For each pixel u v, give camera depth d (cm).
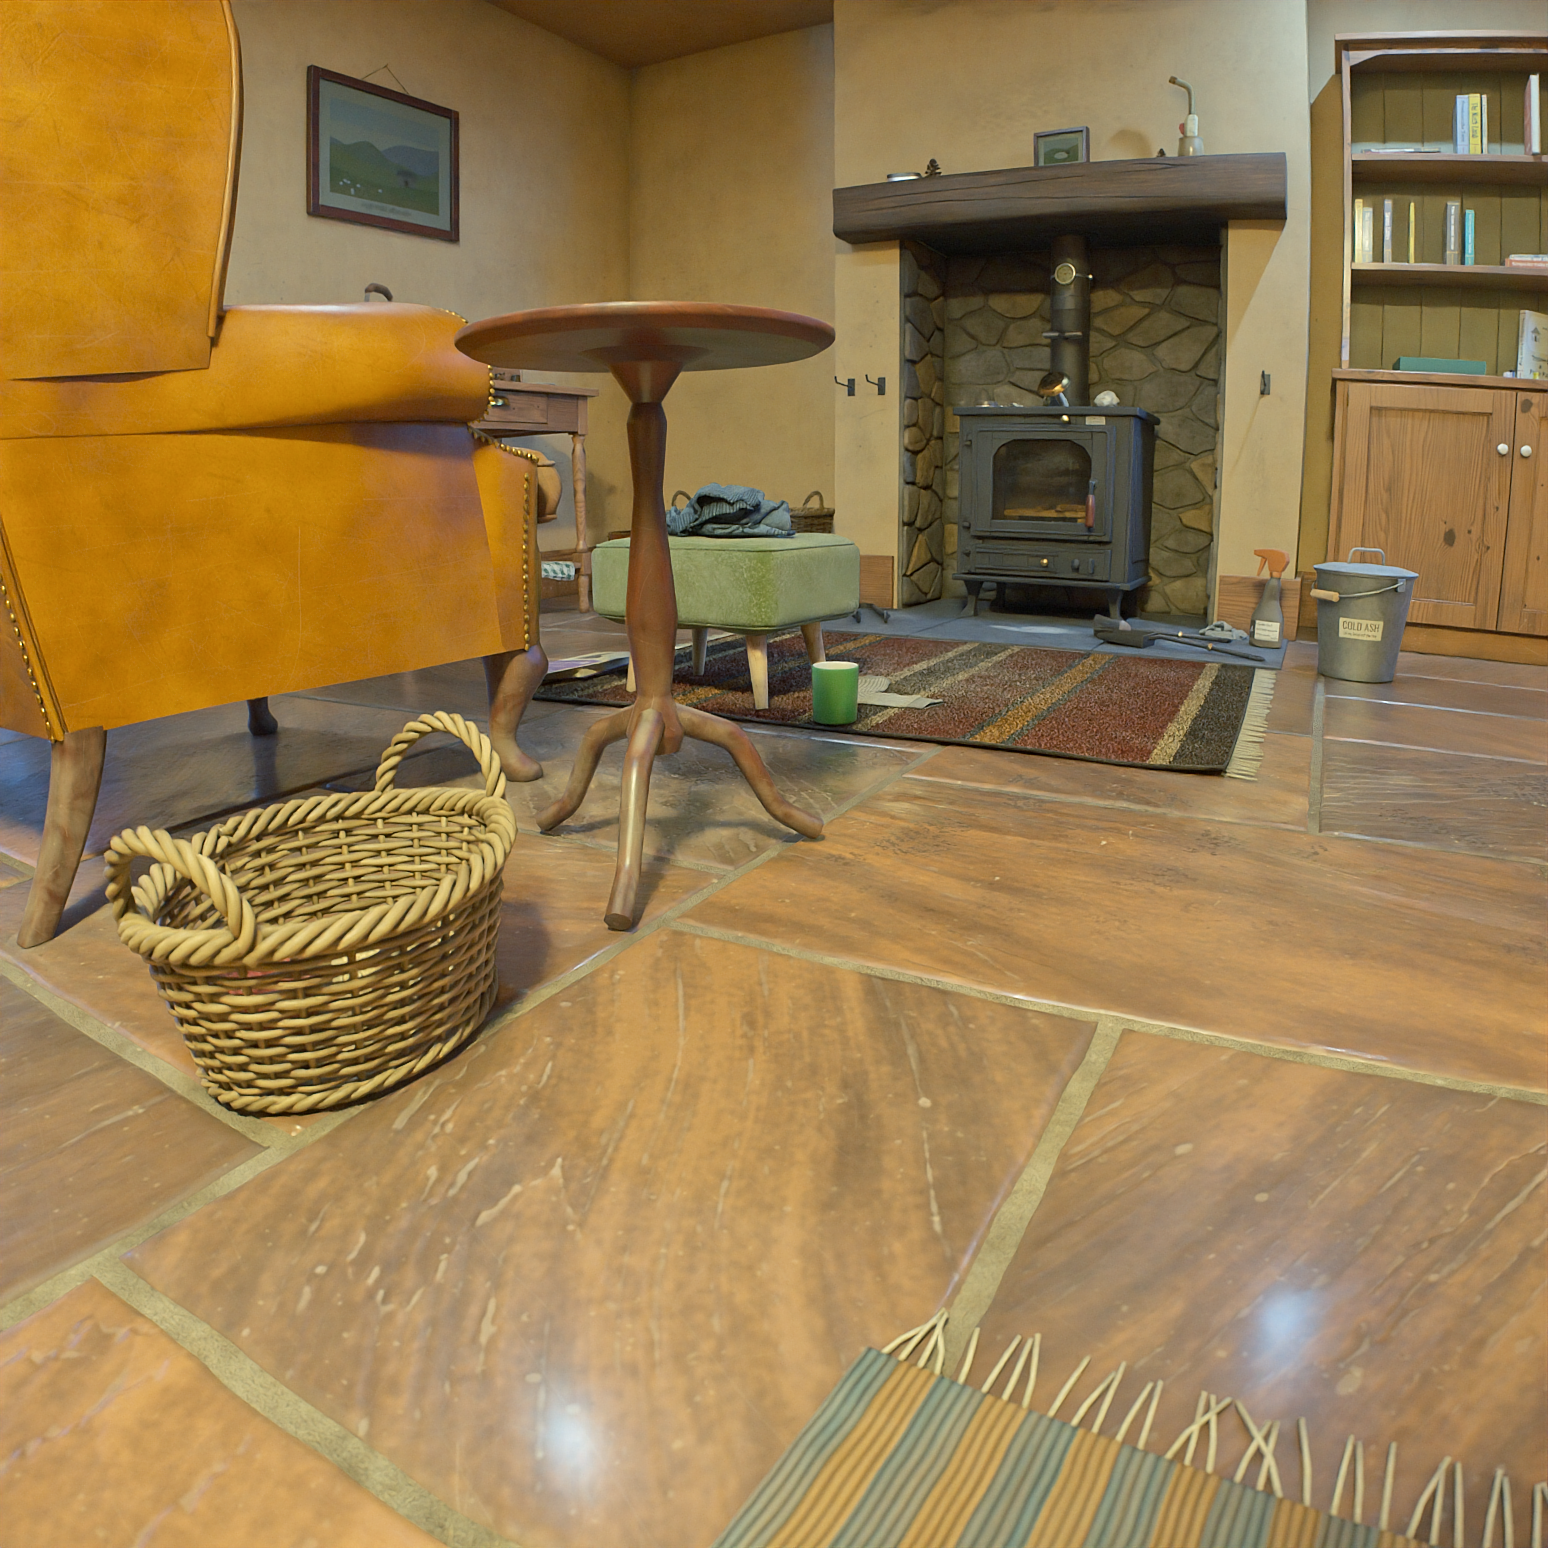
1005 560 309.8
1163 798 136.5
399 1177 60.0
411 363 109.7
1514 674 240.4
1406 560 265.2
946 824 127.0
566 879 109.3
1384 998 80.1
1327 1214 54.9
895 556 341.5
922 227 296.7
